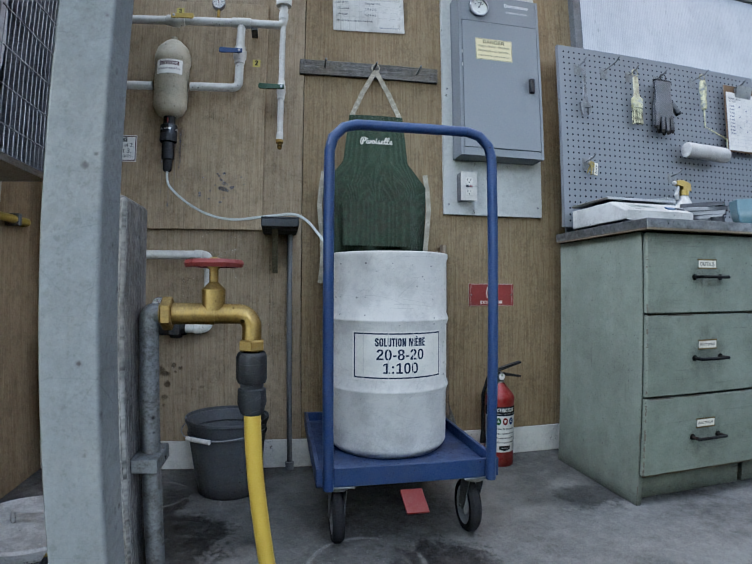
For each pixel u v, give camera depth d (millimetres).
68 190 223
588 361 1761
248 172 1875
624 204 1649
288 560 1199
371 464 1362
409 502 1227
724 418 1508
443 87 2017
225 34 1875
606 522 1370
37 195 1724
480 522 1316
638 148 2024
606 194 1989
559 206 2107
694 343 1493
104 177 228
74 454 219
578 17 2081
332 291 1235
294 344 1901
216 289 526
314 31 1952
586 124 1984
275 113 1916
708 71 2111
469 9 1943
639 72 2041
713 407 1500
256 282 1885
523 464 1891
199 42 1857
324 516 1457
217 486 1540
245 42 1887
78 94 225
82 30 226
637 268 1510
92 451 221
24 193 1626
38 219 1739
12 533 1187
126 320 486
